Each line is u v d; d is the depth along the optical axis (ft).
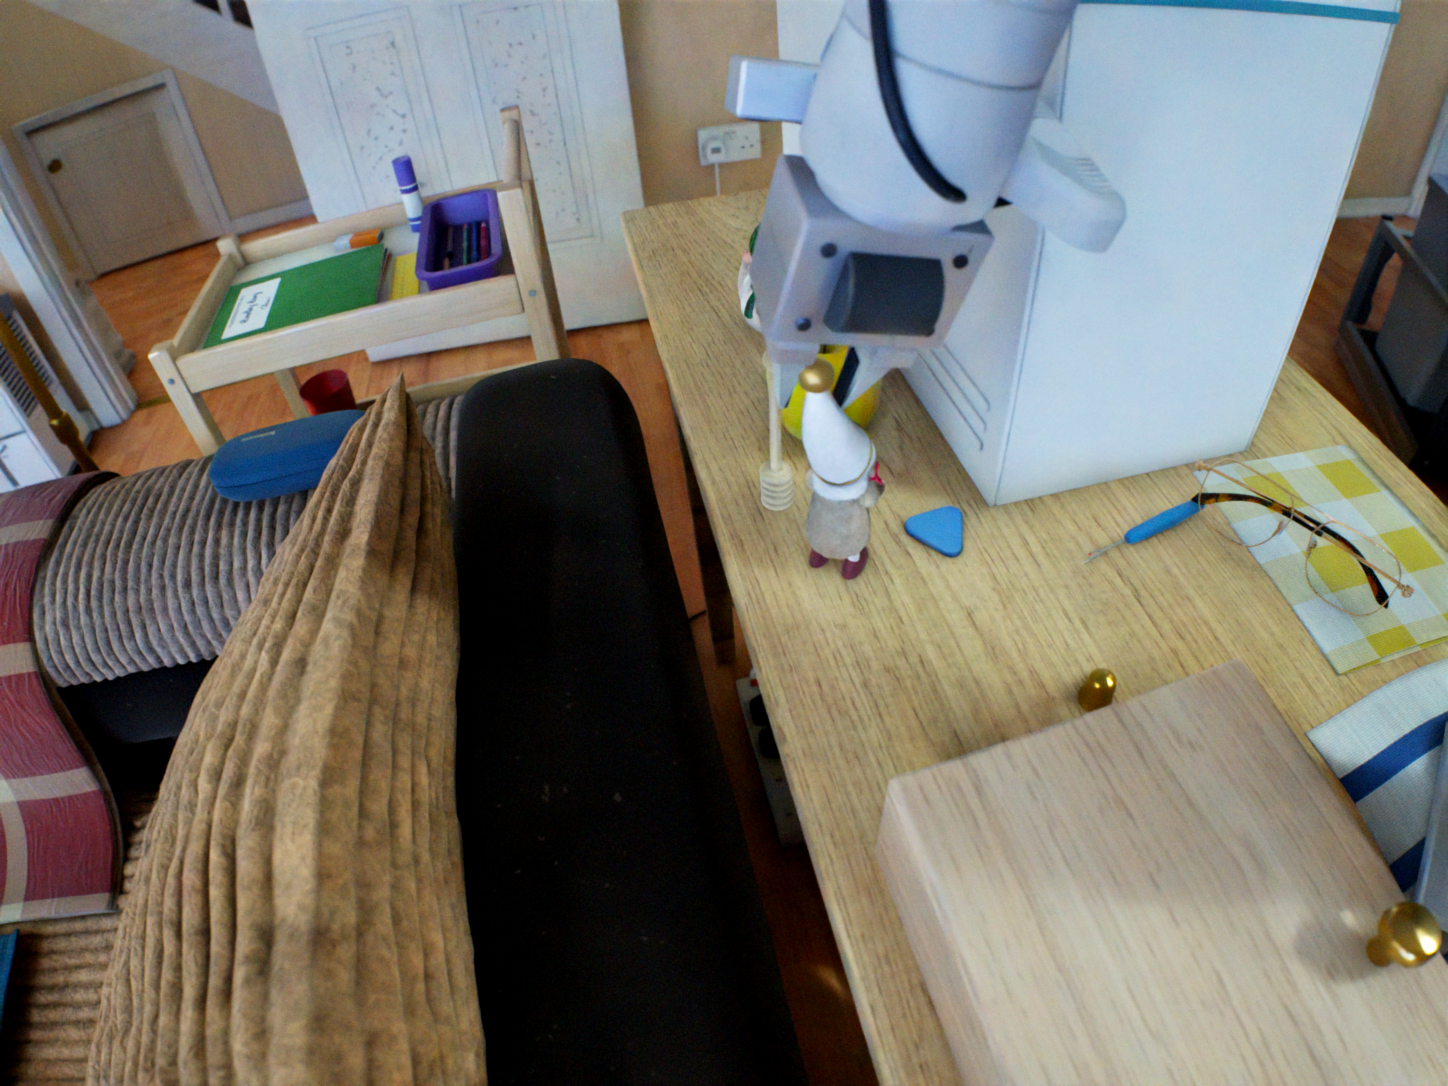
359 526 1.326
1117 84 1.052
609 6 5.017
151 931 0.887
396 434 1.481
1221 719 0.997
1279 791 0.913
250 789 0.979
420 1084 0.818
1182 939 0.806
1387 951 0.698
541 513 1.781
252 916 0.852
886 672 1.387
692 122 6.145
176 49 7.792
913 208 0.846
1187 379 1.503
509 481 1.862
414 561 1.373
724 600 4.006
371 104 5.251
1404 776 1.117
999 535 1.586
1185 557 1.503
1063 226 0.878
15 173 5.182
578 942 1.127
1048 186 0.868
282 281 2.914
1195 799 0.924
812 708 1.349
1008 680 1.352
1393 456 1.657
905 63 0.732
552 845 1.244
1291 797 0.904
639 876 1.200
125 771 2.569
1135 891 0.854
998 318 1.416
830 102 0.817
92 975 1.917
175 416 6.598
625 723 1.406
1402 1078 0.646
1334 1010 0.715
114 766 2.543
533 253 2.533
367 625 1.202
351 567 1.253
